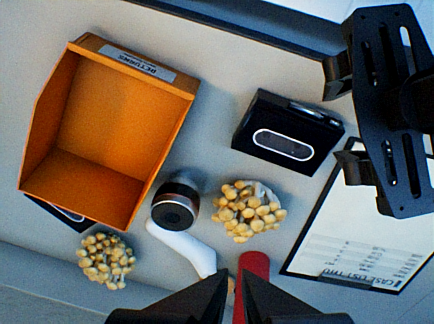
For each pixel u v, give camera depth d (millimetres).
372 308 736
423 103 207
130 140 549
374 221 589
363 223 594
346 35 268
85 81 499
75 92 511
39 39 474
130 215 533
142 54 472
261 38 449
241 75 475
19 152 593
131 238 684
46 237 715
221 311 144
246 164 556
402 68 251
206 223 638
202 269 648
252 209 520
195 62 471
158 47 465
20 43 480
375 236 608
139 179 592
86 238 647
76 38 468
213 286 136
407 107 215
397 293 695
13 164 610
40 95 403
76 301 691
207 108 508
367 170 276
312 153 495
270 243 651
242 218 542
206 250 662
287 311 111
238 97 494
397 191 249
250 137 491
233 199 549
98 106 521
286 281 710
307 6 458
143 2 437
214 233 651
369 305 731
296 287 718
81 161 570
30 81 513
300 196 581
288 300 120
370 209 575
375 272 662
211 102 502
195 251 652
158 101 506
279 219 564
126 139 549
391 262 642
